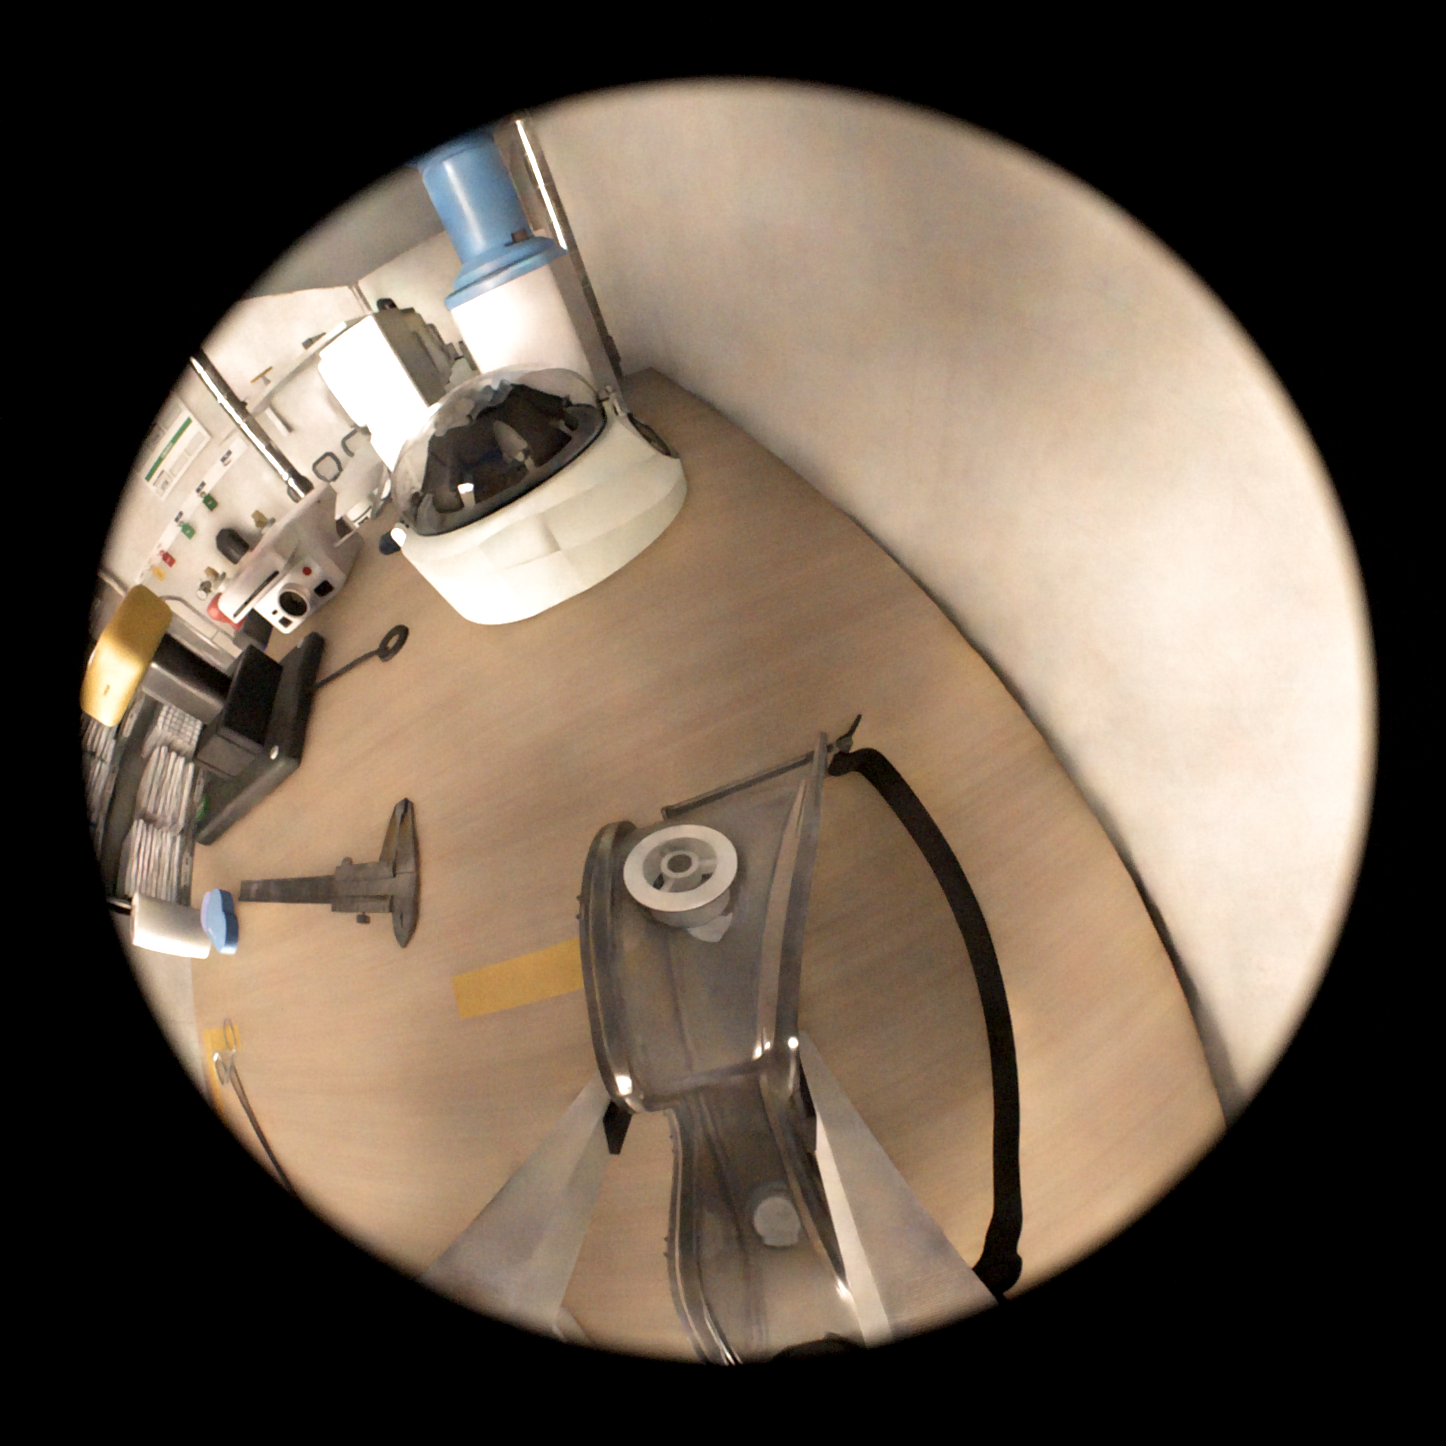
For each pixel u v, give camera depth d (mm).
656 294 289
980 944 105
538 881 154
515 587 197
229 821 201
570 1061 119
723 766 163
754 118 66
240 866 188
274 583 239
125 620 93
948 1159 83
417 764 192
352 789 194
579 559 201
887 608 183
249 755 200
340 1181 83
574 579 209
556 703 191
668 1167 97
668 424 308
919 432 142
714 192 125
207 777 219
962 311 85
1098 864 117
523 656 210
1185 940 93
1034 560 123
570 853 157
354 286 479
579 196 265
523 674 204
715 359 274
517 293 180
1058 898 116
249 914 168
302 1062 119
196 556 764
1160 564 75
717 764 164
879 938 125
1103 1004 94
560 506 173
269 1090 107
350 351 181
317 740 222
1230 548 52
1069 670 129
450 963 142
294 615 294
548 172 195
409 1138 102
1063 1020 97
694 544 224
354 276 429
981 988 107
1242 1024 59
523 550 182
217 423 532
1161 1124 61
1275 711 52
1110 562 92
